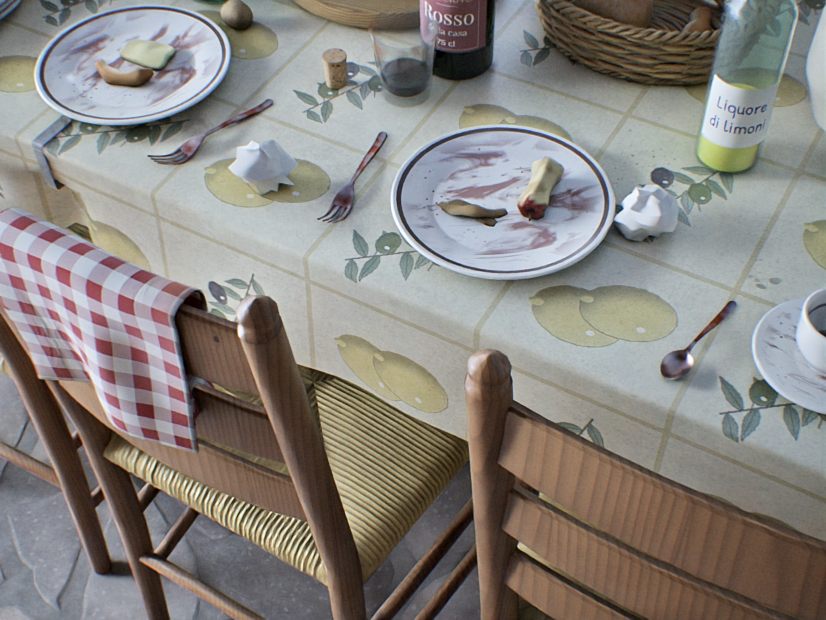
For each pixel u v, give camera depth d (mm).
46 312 921
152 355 881
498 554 957
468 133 1092
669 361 923
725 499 931
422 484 1222
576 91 1154
